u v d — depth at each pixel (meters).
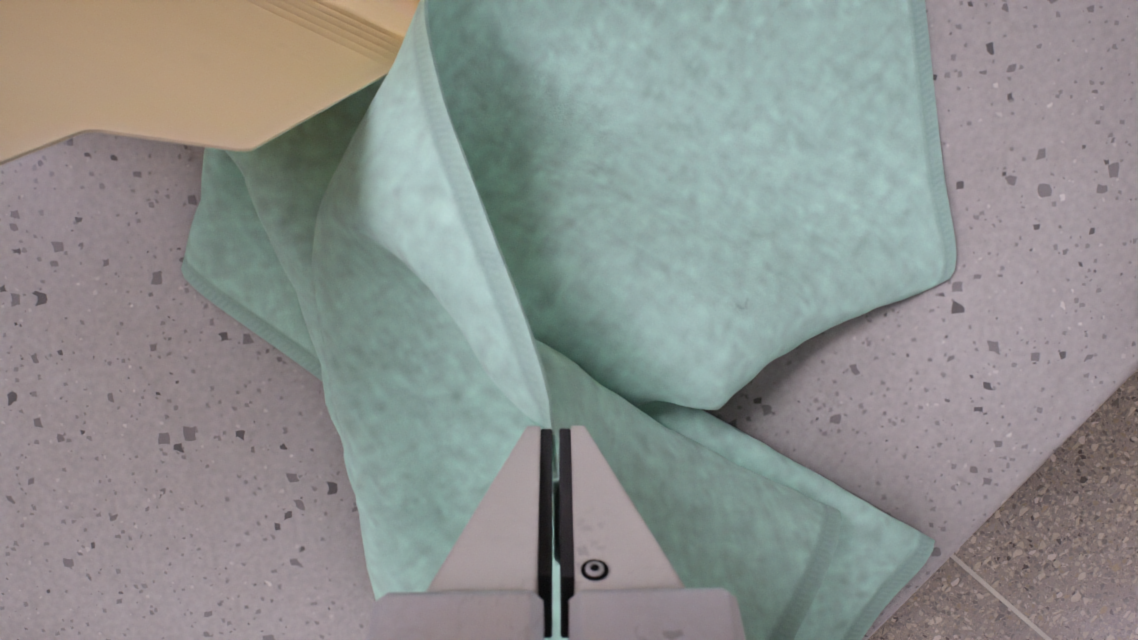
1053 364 0.207
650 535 0.113
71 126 0.108
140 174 0.203
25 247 0.206
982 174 0.200
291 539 0.217
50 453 0.214
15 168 0.203
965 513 0.214
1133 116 0.198
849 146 0.198
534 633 0.094
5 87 0.109
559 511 0.134
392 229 0.147
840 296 0.189
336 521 0.216
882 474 0.212
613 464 0.162
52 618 0.221
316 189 0.178
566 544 0.116
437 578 0.105
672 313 0.172
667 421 0.202
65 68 0.120
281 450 0.213
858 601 0.214
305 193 0.178
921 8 0.193
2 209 0.204
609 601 0.098
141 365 0.210
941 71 0.197
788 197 0.195
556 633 0.208
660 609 0.097
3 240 0.205
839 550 0.210
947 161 0.200
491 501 0.119
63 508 0.216
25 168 0.203
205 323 0.208
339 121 0.182
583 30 0.192
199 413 0.212
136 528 0.217
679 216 0.183
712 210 0.187
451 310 0.142
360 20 0.193
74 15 0.135
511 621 0.095
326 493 0.215
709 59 0.195
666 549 0.162
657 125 0.193
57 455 0.214
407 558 0.194
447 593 0.099
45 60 0.119
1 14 0.125
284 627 0.221
